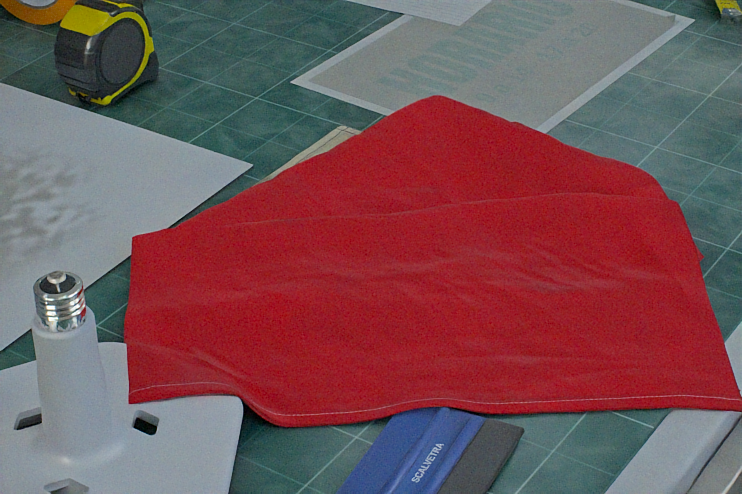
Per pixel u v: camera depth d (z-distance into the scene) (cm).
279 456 91.7
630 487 89.7
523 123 123.8
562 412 94.7
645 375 97.1
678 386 96.2
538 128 123.2
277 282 103.9
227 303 102.0
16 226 112.1
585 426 93.6
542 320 100.8
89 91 125.5
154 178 117.3
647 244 106.6
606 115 125.0
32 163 119.4
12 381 94.1
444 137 117.1
